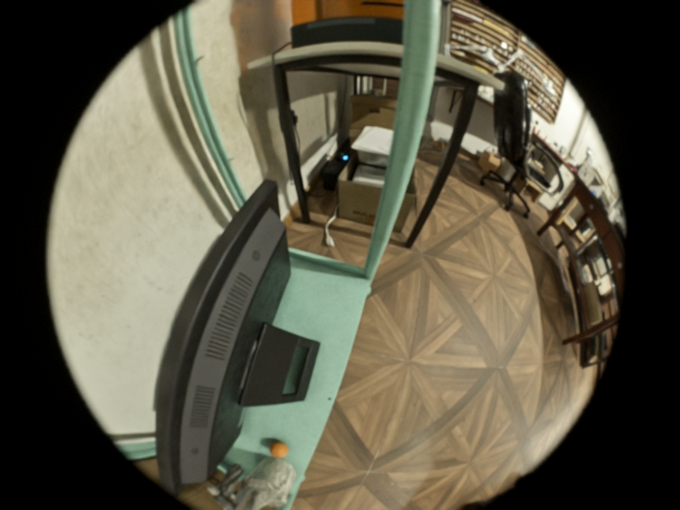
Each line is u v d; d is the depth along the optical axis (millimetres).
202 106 168
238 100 287
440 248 742
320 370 380
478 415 307
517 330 468
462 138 292
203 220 351
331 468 267
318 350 401
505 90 350
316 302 485
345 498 162
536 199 1038
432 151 1420
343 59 223
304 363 356
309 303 484
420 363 480
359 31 130
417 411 380
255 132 411
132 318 165
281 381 278
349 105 1130
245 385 209
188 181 270
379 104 775
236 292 187
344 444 330
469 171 1254
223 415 138
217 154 265
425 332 539
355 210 770
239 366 198
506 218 891
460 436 274
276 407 317
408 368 474
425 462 238
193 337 123
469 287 622
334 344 419
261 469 153
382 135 686
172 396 76
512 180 884
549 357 309
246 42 159
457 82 181
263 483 104
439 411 364
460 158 1426
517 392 296
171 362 94
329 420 386
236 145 367
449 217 862
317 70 399
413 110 132
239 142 372
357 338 545
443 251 732
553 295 505
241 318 189
